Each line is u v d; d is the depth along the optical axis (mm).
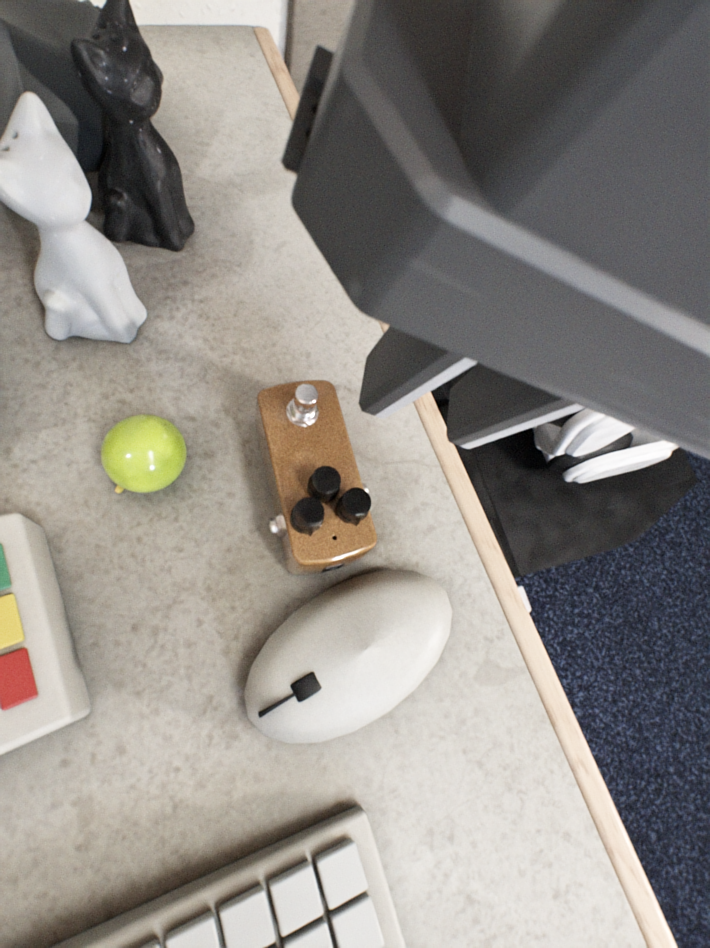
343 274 77
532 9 53
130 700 215
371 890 198
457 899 212
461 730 236
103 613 225
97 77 206
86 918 188
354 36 62
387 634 214
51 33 233
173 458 228
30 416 250
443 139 61
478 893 214
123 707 214
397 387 125
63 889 189
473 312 74
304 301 307
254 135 349
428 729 234
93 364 266
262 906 182
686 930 887
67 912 187
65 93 237
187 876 198
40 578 203
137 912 184
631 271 65
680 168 52
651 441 864
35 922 185
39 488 239
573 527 938
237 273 305
